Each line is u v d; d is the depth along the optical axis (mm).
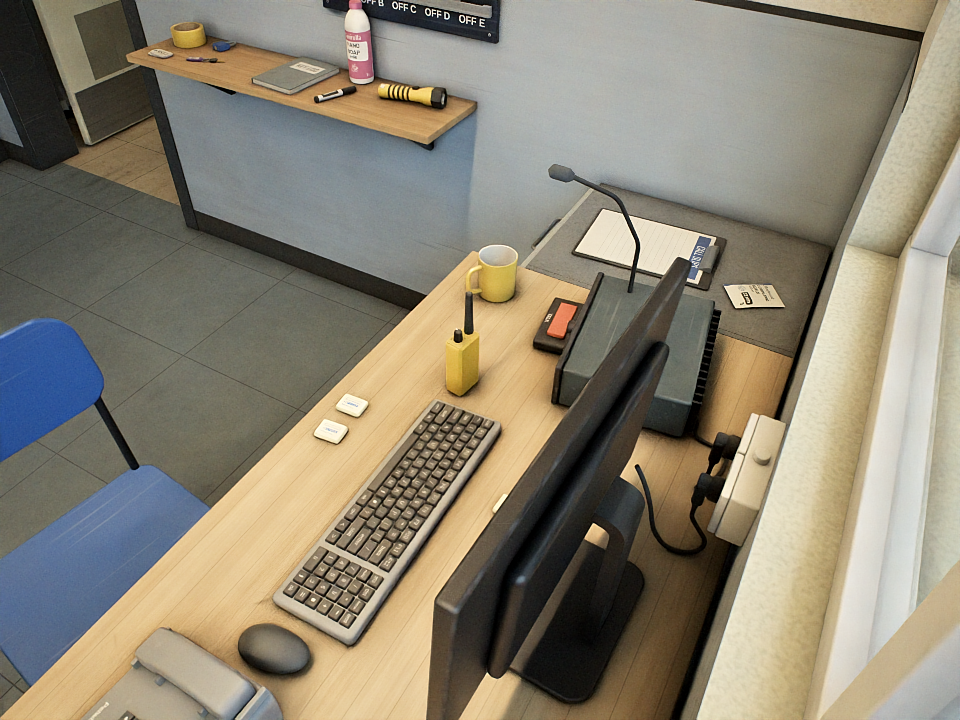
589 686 896
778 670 717
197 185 2822
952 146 1126
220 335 2509
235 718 789
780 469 909
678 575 1029
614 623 959
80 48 3305
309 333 2528
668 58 1652
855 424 970
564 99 1841
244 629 953
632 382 806
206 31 2310
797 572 800
